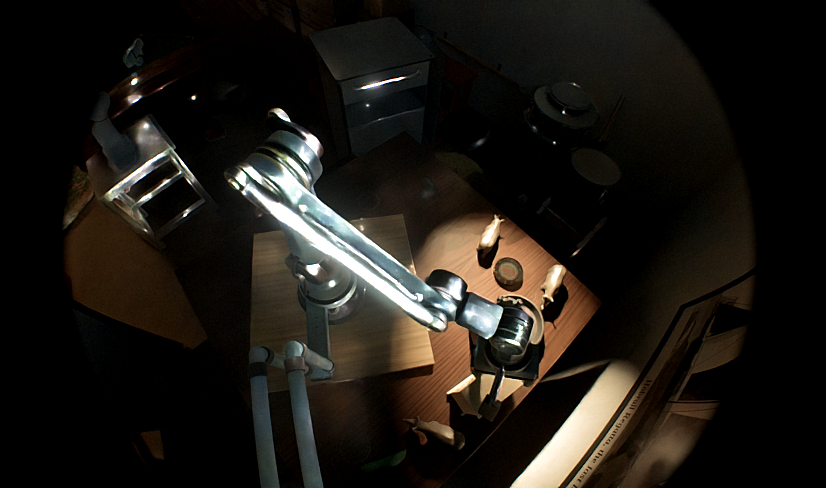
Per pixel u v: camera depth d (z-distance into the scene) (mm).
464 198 906
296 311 708
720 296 572
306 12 2383
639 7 1084
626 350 814
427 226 855
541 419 899
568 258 1462
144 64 1394
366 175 928
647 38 1155
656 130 1384
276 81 2483
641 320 888
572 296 778
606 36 1298
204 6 3267
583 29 1360
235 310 718
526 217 1103
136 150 1335
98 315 894
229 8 3191
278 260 765
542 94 1463
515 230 863
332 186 903
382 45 1275
